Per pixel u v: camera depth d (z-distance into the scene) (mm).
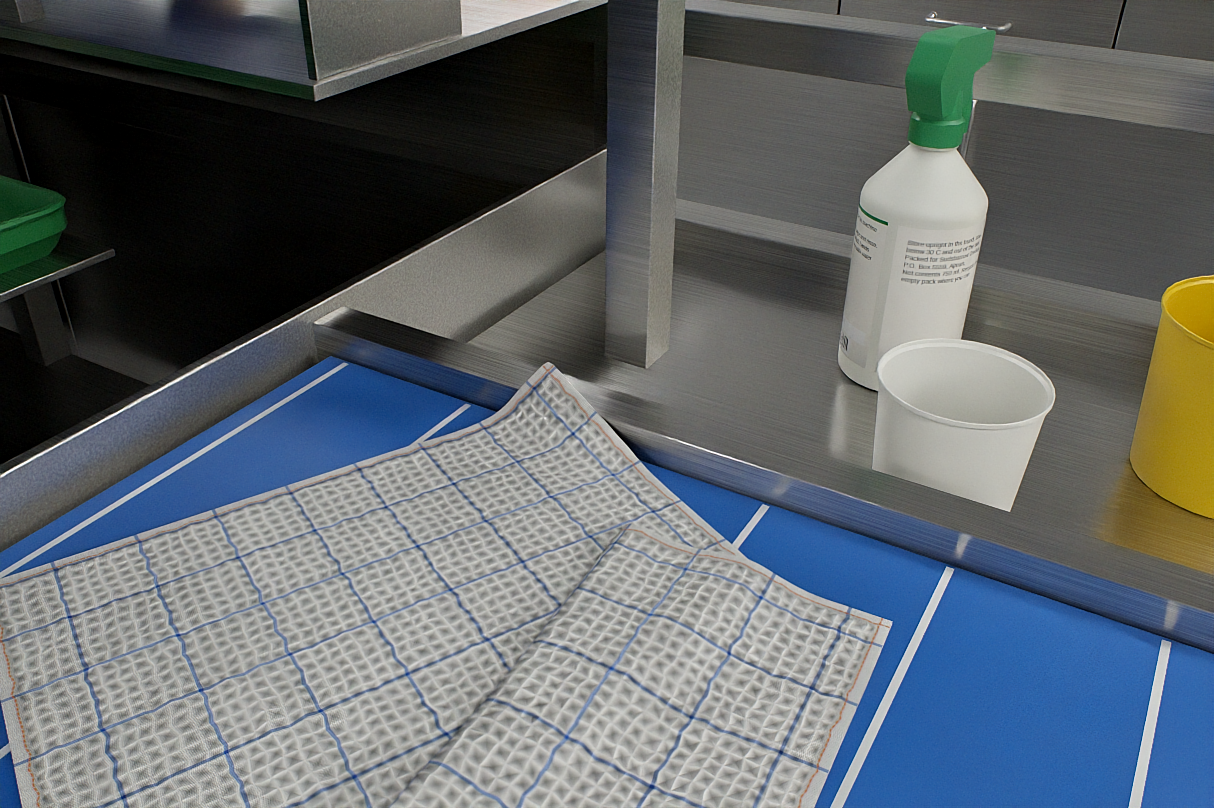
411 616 497
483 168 1122
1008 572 525
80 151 1567
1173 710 457
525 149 1152
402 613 499
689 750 433
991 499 615
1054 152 1977
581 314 907
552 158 1139
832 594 518
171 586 514
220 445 622
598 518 562
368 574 523
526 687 444
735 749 434
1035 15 1889
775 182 2291
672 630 477
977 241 746
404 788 416
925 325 763
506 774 411
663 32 544
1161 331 672
